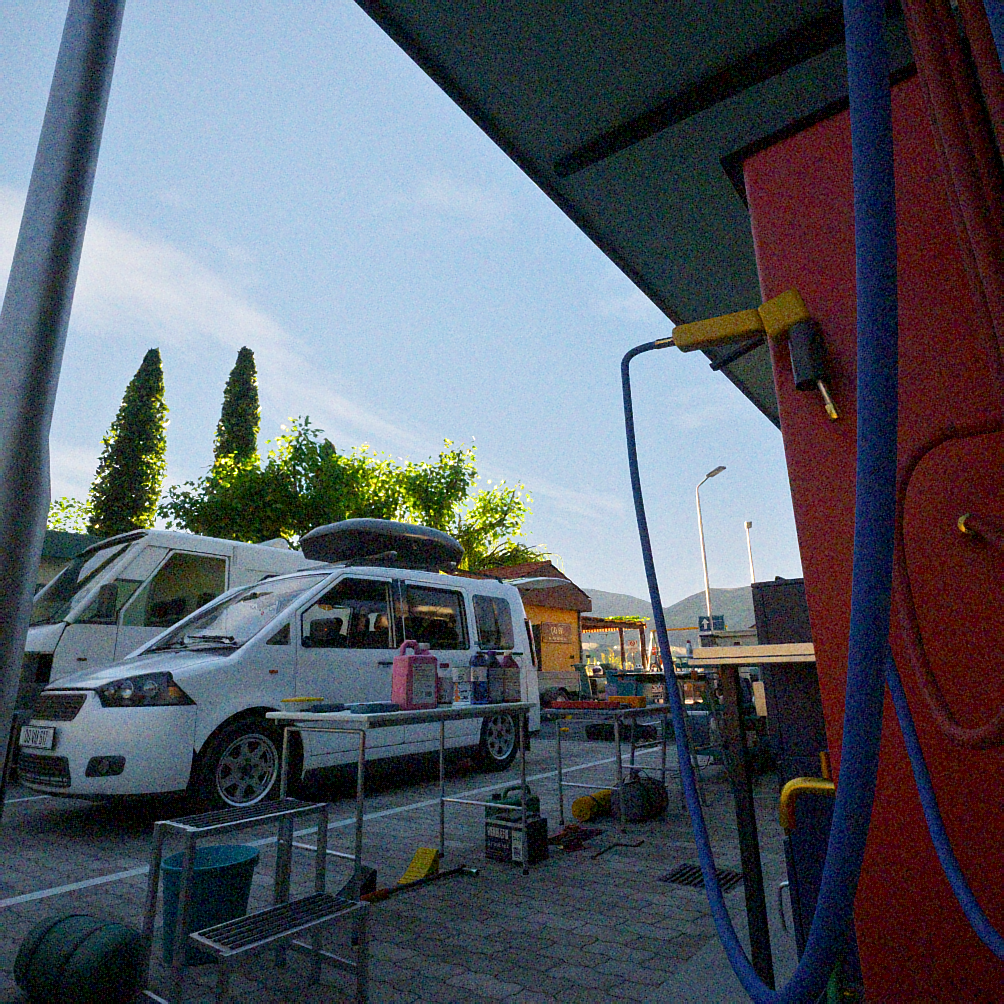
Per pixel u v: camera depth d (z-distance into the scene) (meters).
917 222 0.742
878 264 0.191
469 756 5.415
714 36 1.690
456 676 2.633
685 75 1.803
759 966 1.196
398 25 1.660
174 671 3.656
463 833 3.447
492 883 2.602
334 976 1.816
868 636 0.200
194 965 1.908
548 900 2.390
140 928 2.208
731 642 15.150
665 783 4.860
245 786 3.840
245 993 1.729
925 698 0.488
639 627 22.599
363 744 2.187
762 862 2.802
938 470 0.680
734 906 2.285
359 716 2.159
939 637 0.651
